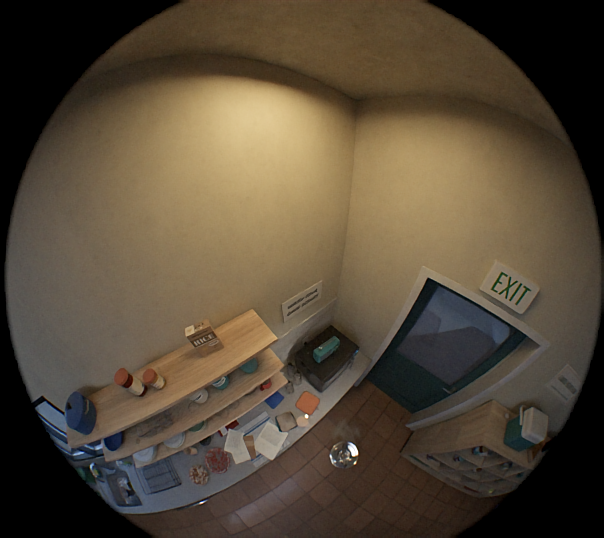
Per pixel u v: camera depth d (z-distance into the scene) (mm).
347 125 772
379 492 878
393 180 828
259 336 771
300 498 919
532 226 318
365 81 459
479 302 657
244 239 722
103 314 371
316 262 1184
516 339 571
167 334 621
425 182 694
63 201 148
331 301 1644
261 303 985
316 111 611
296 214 862
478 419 605
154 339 577
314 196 886
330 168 862
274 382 1127
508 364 575
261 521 609
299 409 1239
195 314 698
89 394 309
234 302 838
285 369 1575
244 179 590
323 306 1589
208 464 737
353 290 1478
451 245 719
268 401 1291
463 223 623
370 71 368
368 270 1262
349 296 1551
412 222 853
